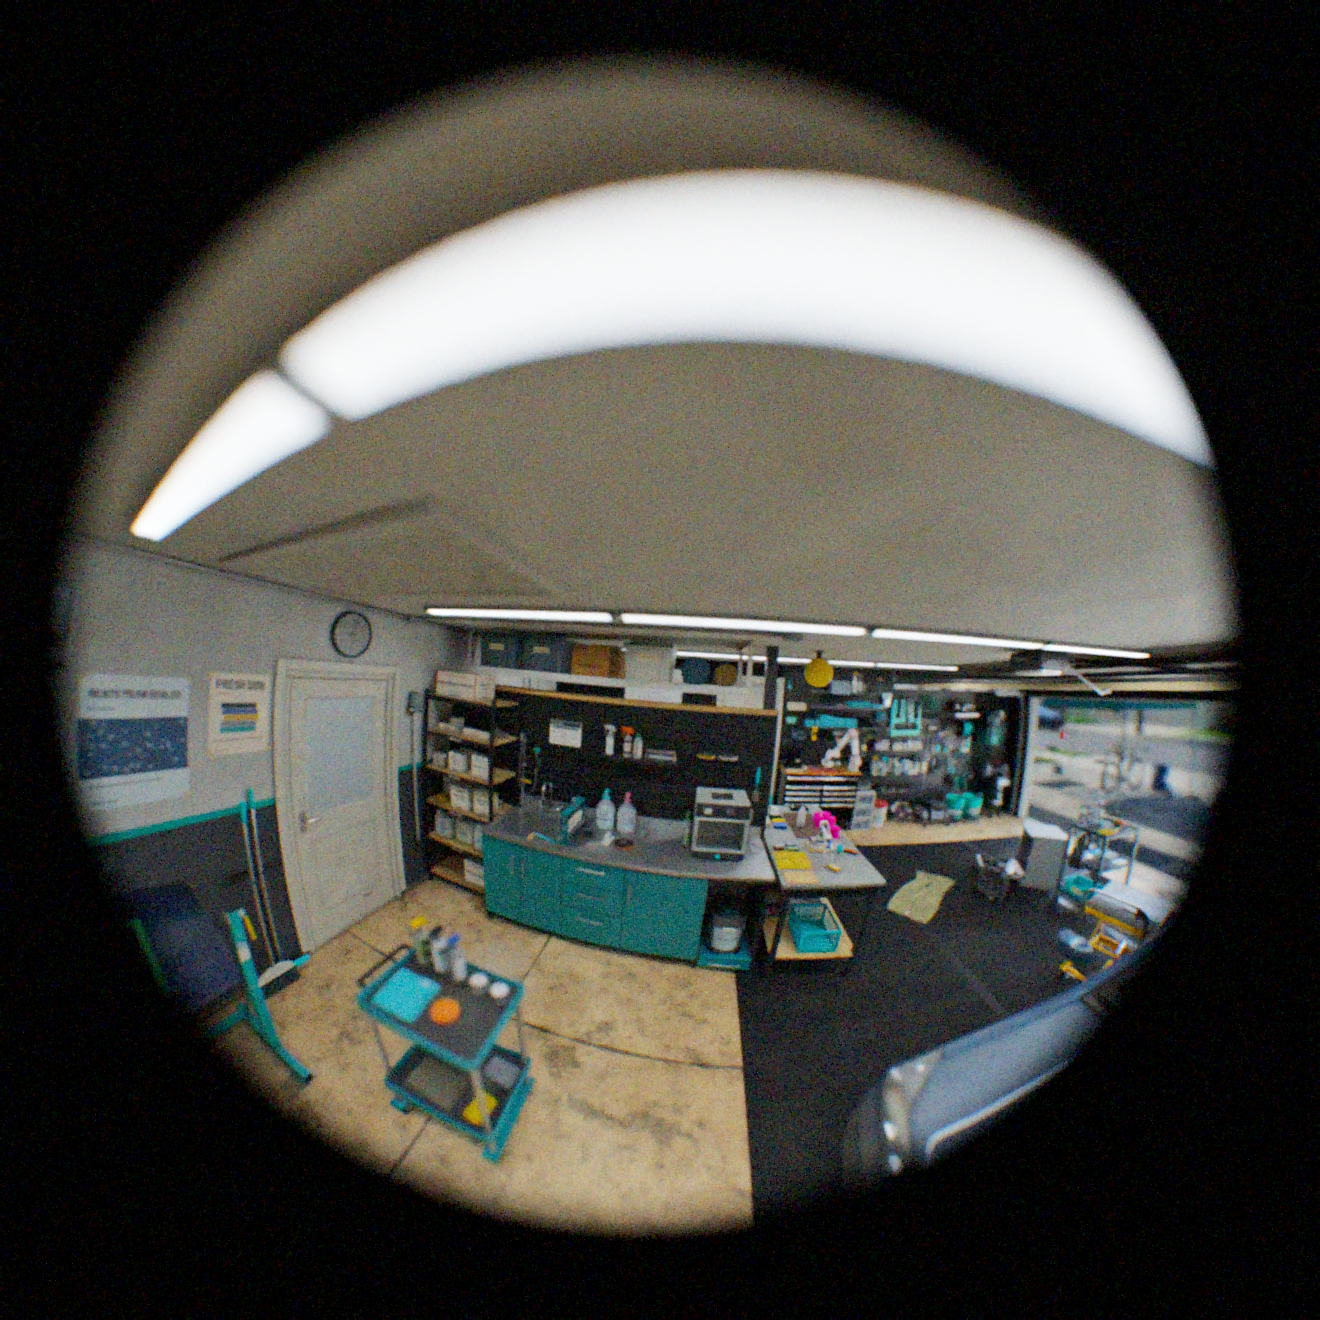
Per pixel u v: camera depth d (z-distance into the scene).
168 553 0.659
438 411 0.313
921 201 0.075
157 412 0.165
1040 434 0.204
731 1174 0.486
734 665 5.021
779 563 0.779
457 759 2.526
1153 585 0.365
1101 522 0.278
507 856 2.094
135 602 0.590
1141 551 0.288
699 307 0.172
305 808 1.410
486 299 0.161
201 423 0.214
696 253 0.132
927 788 4.207
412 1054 0.725
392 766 2.161
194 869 0.707
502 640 2.737
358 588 1.294
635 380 0.284
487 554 0.810
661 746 2.626
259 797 1.126
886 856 3.157
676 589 1.126
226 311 0.112
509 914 2.041
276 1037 0.576
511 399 0.308
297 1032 0.682
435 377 0.260
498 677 3.763
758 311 0.176
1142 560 0.308
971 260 0.087
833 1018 1.225
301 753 1.438
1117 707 2.789
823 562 0.730
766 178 0.093
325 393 0.215
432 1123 0.556
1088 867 1.345
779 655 3.415
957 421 0.239
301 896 1.231
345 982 1.088
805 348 0.216
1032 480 0.272
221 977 0.404
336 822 1.618
